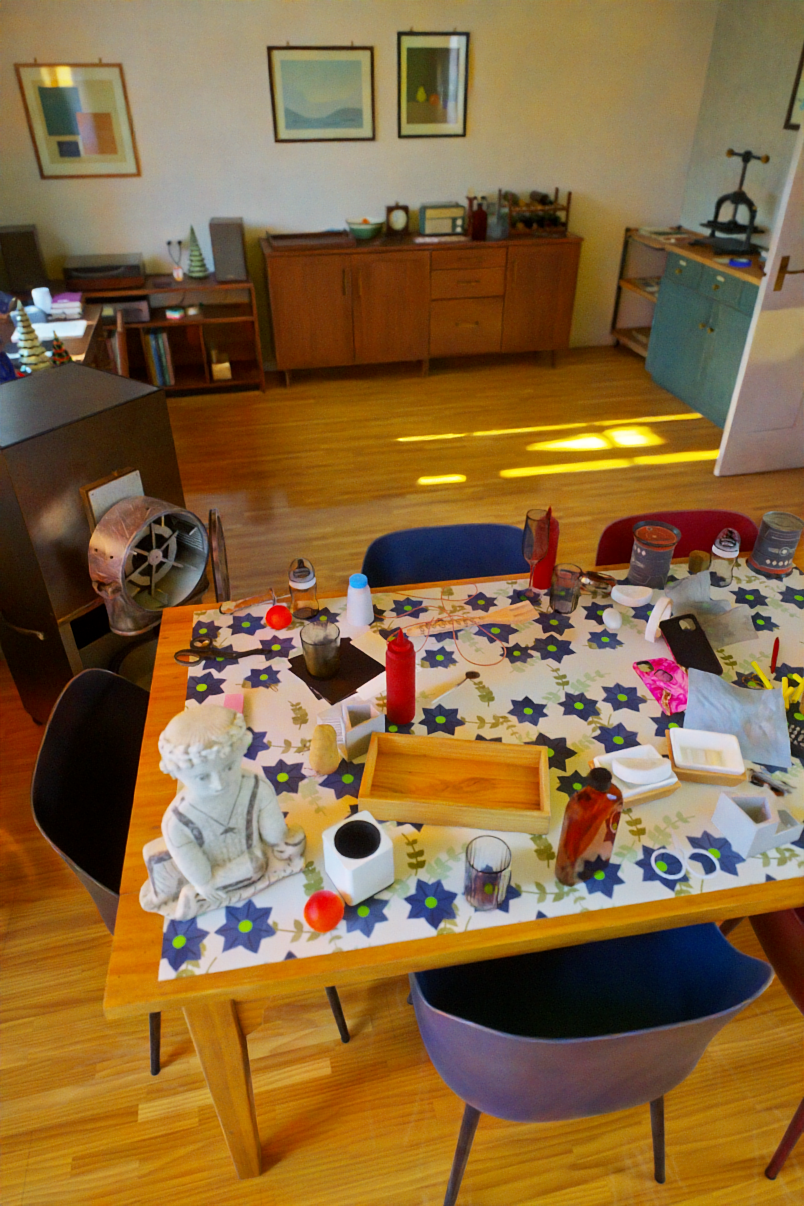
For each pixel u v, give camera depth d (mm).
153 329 4807
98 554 1924
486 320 5046
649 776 1262
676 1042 1022
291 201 4828
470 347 5123
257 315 5160
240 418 4655
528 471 4057
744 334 4139
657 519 2055
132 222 4692
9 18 4046
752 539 2061
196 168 4613
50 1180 1491
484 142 4893
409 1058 1673
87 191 4551
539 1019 1306
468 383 5159
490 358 5590
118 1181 1490
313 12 4326
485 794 1293
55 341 3108
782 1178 1494
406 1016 1747
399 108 4663
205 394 4973
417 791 1298
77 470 1915
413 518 3641
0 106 4239
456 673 1565
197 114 4465
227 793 1064
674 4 4710
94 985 1805
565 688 1528
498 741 1409
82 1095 1613
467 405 4831
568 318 5167
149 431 2060
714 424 4580
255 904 1137
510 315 5064
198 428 4529
